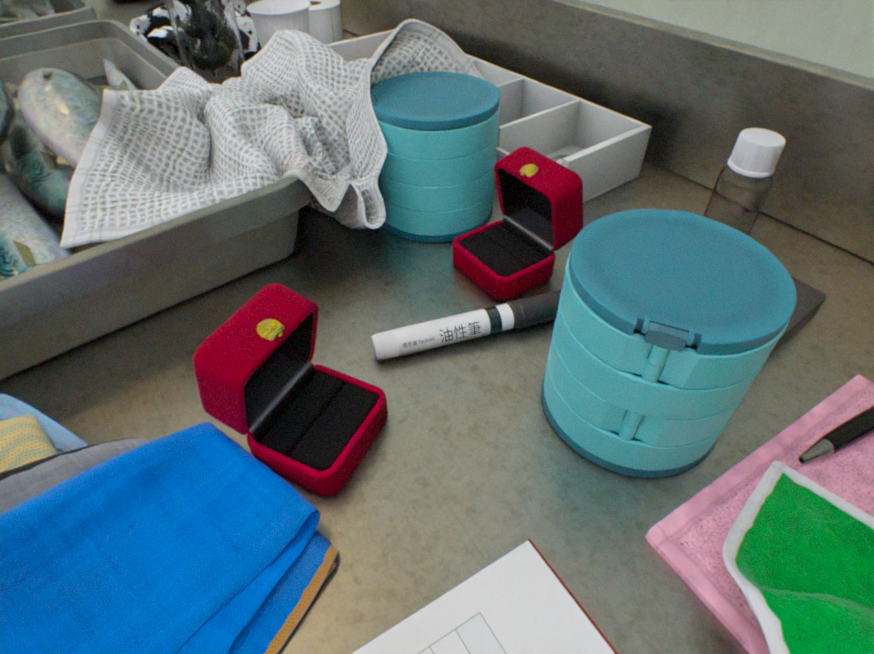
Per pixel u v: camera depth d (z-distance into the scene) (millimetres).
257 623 228
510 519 266
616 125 505
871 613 205
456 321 344
